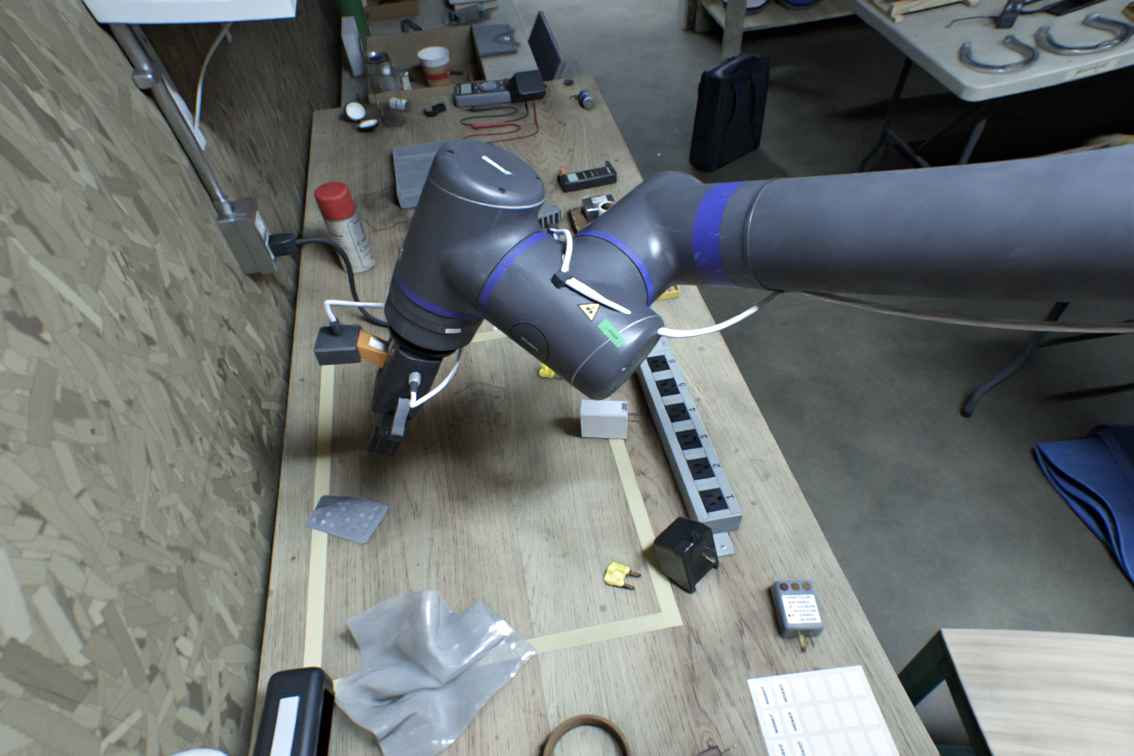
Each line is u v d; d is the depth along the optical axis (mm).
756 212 577
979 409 2157
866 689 784
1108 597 1762
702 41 4015
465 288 619
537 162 1560
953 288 502
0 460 533
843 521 1922
